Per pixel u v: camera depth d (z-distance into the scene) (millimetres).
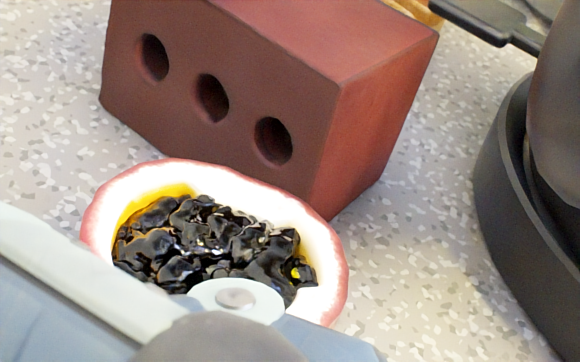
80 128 250
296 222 195
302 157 221
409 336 223
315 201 229
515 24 287
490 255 258
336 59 213
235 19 216
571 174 175
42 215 219
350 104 214
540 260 234
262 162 230
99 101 259
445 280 244
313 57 211
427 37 235
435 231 260
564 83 162
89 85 267
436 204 270
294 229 194
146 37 242
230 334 63
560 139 170
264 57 215
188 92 236
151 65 247
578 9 158
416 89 249
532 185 266
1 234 71
